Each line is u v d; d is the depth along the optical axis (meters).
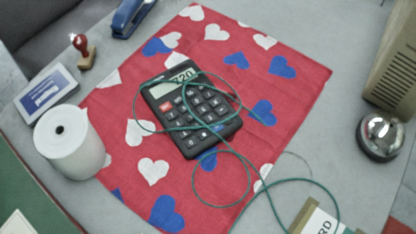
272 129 0.449
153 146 0.433
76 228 0.355
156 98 0.458
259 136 0.442
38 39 1.182
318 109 0.467
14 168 0.398
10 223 0.353
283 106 0.469
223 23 0.569
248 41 0.541
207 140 0.427
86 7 1.236
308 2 0.609
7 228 0.349
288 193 0.398
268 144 0.435
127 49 0.540
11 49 1.185
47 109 0.459
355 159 0.420
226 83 0.489
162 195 0.400
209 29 0.561
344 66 0.514
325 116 0.460
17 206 0.367
